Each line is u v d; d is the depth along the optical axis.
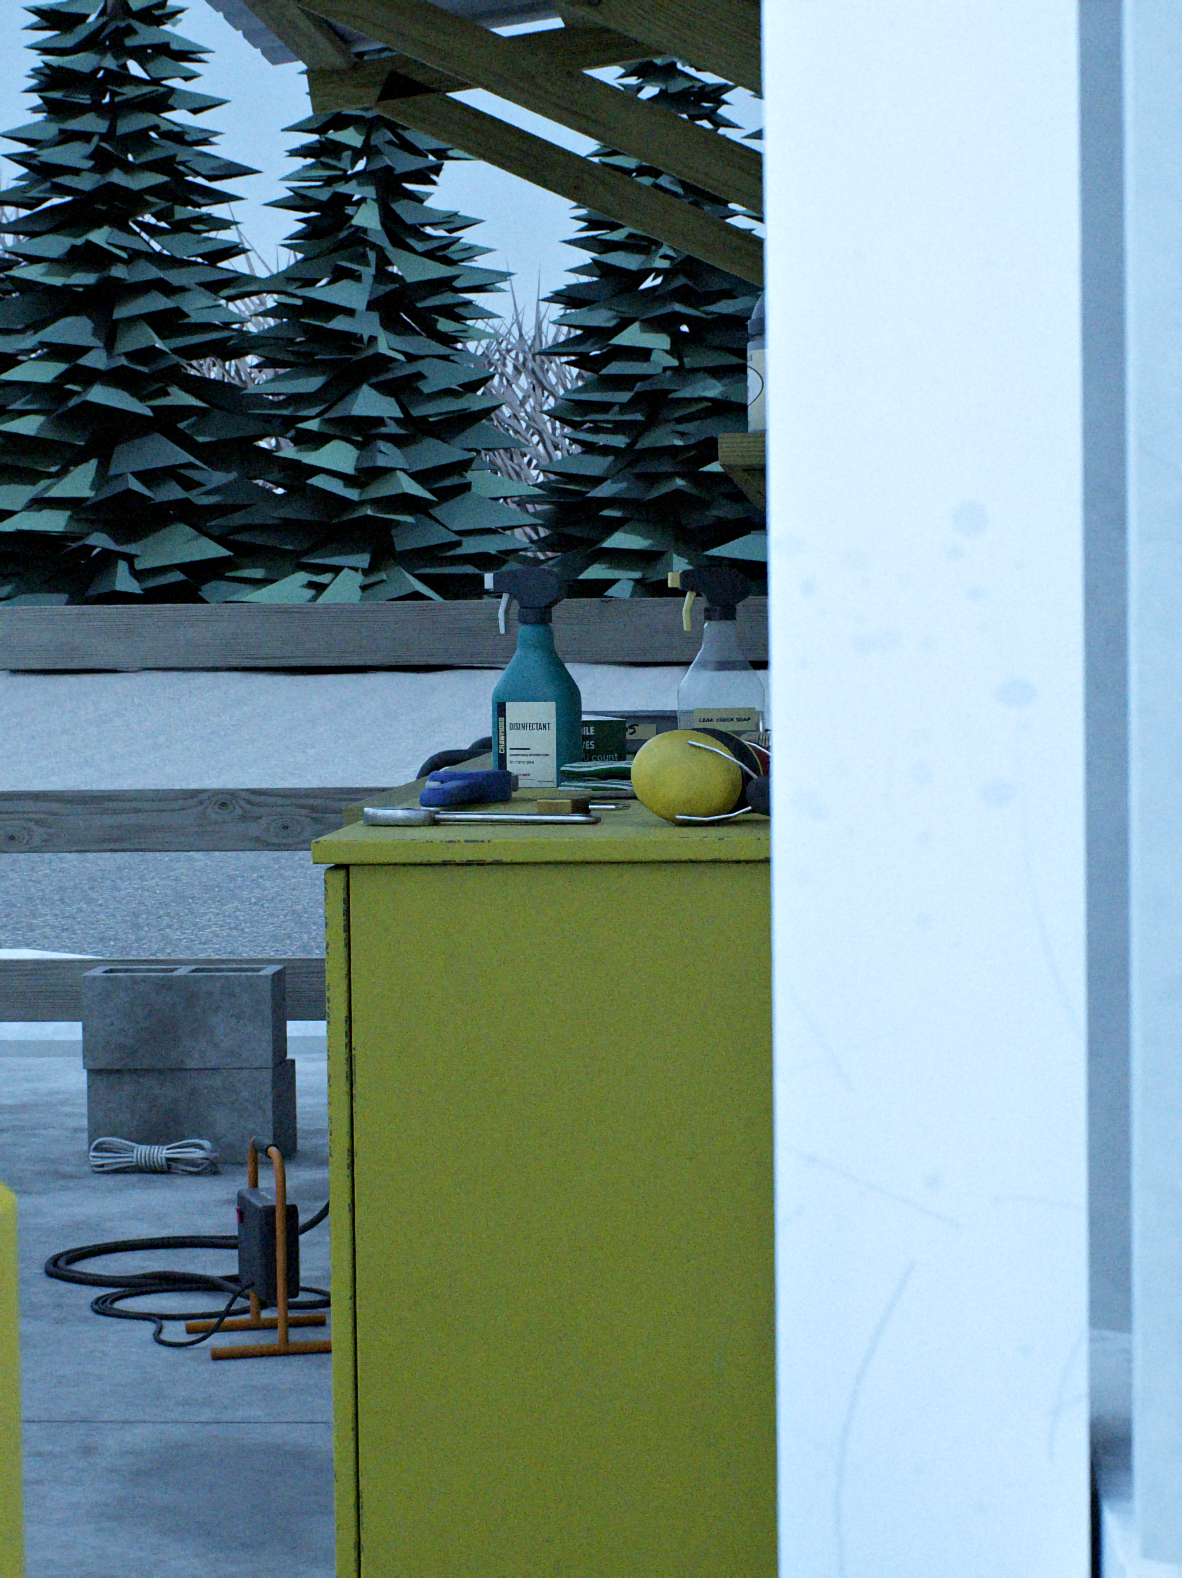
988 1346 0.729
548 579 4.155
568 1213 3.094
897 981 0.727
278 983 7.736
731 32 4.584
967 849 0.725
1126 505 0.891
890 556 0.723
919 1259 0.729
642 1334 3.094
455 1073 3.096
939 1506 0.731
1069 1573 0.729
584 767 3.762
